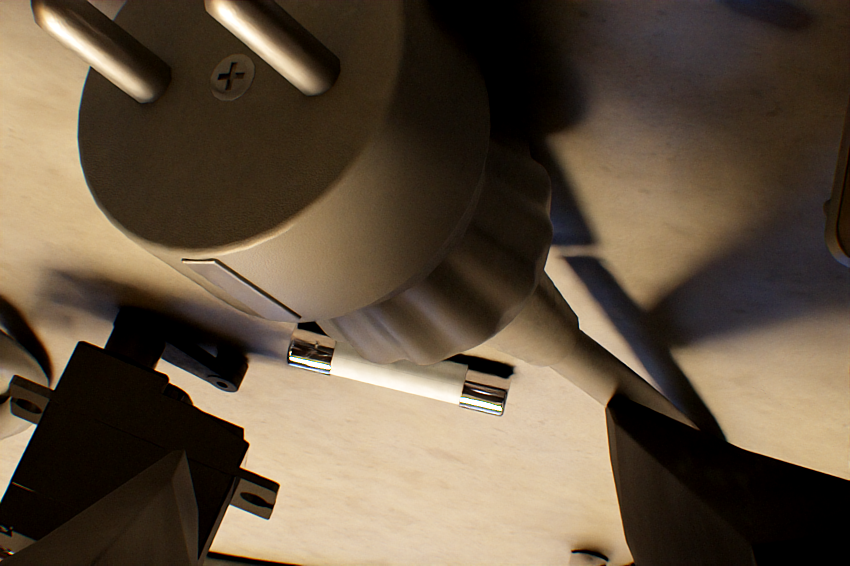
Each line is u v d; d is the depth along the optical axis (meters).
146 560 0.261
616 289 0.279
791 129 0.233
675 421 0.269
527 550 0.381
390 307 0.227
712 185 0.248
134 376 0.316
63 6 0.200
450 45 0.213
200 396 0.350
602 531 0.363
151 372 0.316
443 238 0.214
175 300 0.316
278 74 0.207
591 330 0.292
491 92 0.241
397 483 0.365
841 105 0.226
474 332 0.233
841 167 0.194
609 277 0.276
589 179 0.254
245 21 0.192
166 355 0.328
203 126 0.209
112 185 0.212
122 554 0.252
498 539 0.379
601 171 0.251
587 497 0.350
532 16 0.225
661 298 0.278
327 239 0.204
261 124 0.206
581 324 0.291
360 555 0.407
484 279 0.229
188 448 0.312
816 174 0.240
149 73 0.211
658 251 0.266
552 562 0.384
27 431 0.387
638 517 0.270
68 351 0.346
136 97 0.213
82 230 0.302
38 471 0.308
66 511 0.306
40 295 0.327
